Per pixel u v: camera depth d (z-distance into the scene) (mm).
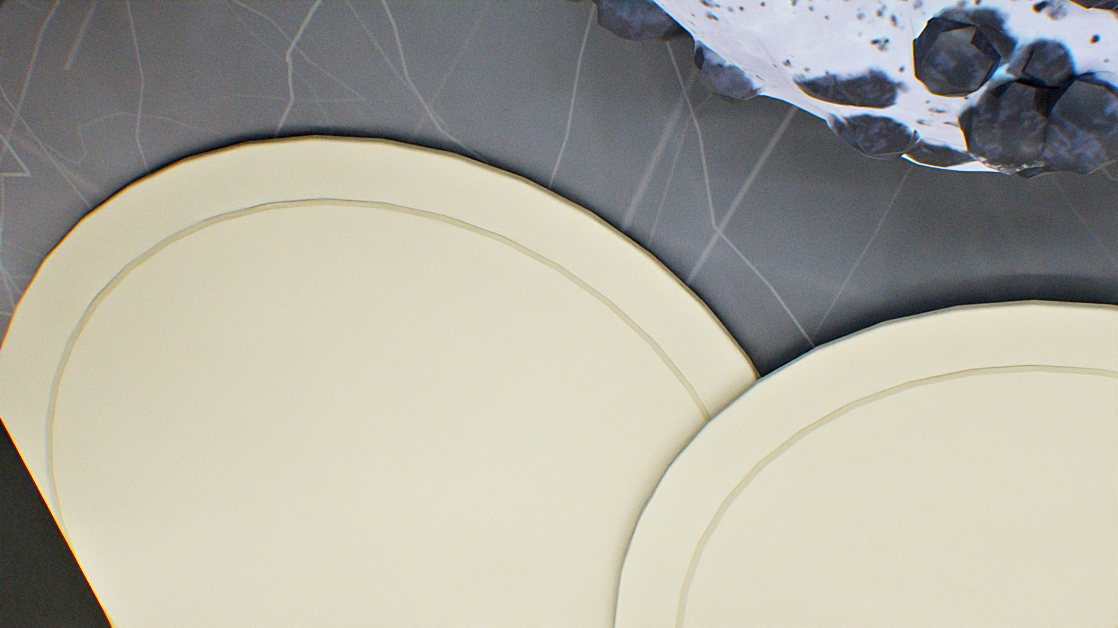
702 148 217
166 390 243
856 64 175
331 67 222
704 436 229
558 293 227
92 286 239
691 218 221
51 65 229
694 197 219
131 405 245
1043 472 223
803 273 221
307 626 254
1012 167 176
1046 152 174
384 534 246
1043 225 213
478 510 241
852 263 219
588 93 217
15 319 243
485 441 237
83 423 248
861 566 232
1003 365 218
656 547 237
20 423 250
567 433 234
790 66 178
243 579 253
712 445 229
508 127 220
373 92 222
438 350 233
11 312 244
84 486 252
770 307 223
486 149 222
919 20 171
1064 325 215
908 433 224
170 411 244
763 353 226
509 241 225
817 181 216
